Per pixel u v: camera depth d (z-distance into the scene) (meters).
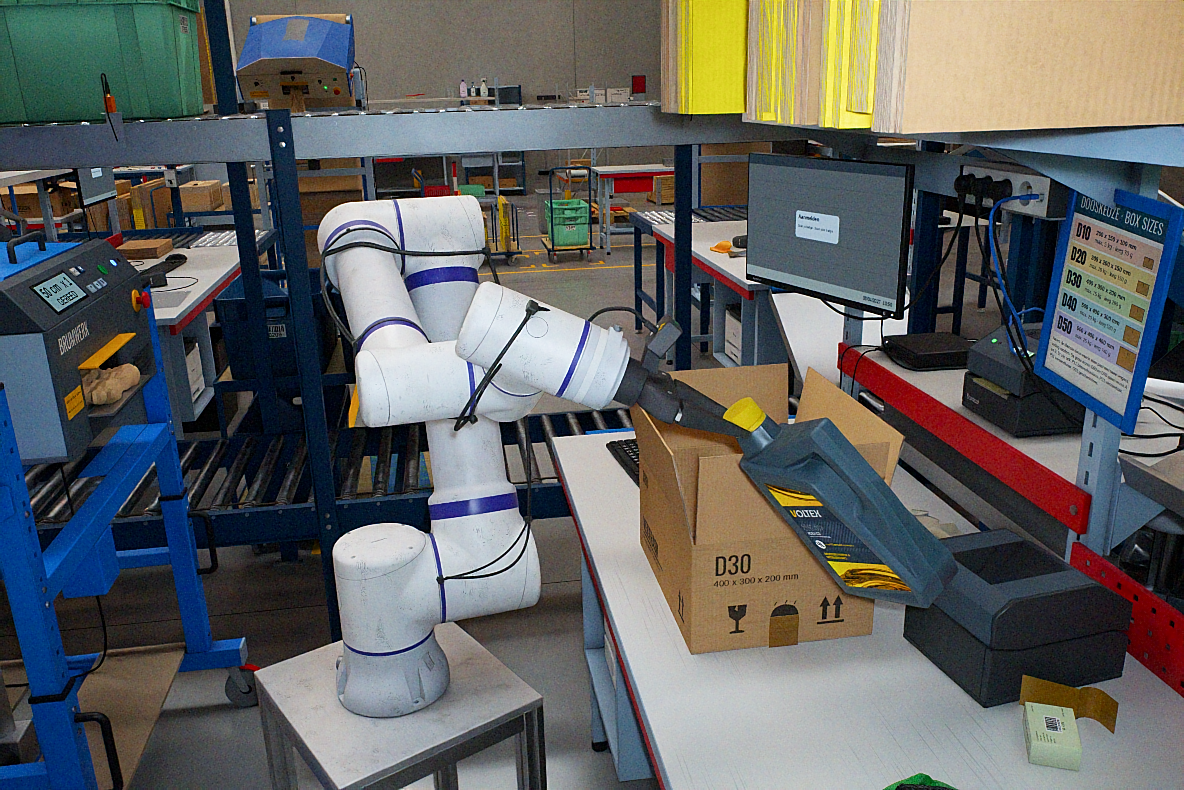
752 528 1.458
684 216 3.623
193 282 4.697
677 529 1.546
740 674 1.465
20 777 1.833
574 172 14.449
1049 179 1.530
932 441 2.285
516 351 1.128
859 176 2.047
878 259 2.037
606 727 2.137
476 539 1.646
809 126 1.322
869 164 2.015
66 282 1.967
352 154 2.712
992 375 1.882
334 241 1.579
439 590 1.621
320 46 6.433
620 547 1.878
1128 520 1.565
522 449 3.405
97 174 5.006
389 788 1.534
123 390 2.075
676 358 3.790
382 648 1.619
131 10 2.710
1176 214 1.305
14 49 2.703
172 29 2.778
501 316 1.122
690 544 1.464
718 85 1.097
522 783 1.737
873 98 0.642
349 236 1.586
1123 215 1.415
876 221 2.024
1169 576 2.557
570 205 10.528
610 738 2.100
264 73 6.334
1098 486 1.549
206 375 4.718
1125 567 2.706
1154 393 2.193
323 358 3.732
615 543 1.895
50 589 1.779
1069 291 1.551
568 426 3.647
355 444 3.485
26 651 1.753
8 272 1.857
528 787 1.716
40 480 3.347
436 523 1.679
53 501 3.330
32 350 1.773
